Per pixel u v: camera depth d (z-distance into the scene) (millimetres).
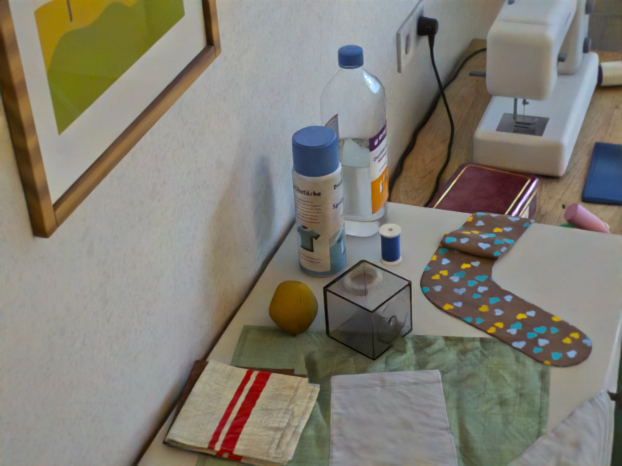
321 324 1531
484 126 2175
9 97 1020
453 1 2525
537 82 2065
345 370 1452
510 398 1392
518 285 1571
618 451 2071
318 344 1496
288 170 1721
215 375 1432
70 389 1210
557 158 2127
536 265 1605
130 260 1295
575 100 2236
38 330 1135
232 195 1538
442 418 1369
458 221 1705
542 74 2055
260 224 1647
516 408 1377
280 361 1474
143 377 1367
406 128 2310
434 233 1684
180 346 1452
